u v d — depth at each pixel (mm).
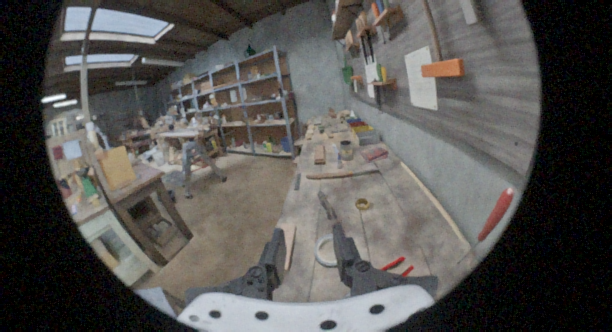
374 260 199
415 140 478
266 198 1540
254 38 2917
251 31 2924
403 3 362
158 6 1316
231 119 3522
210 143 2920
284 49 2671
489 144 121
